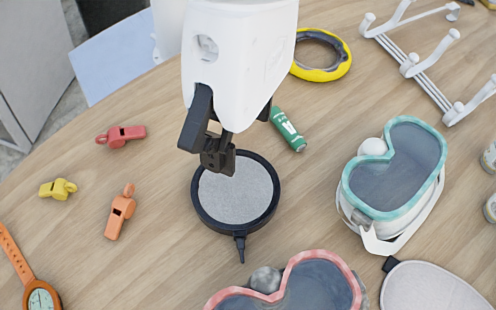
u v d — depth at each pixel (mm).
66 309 384
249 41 208
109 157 456
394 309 410
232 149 303
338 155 483
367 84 531
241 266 422
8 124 1020
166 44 658
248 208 429
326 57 544
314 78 509
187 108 264
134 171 452
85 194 436
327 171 473
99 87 696
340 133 495
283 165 471
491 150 468
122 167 453
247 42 207
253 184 440
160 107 488
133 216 432
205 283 412
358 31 575
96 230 421
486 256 451
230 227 418
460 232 460
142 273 409
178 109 489
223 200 430
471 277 439
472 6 688
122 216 412
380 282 428
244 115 257
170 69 514
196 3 199
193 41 216
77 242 414
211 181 437
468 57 591
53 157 450
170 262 417
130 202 416
